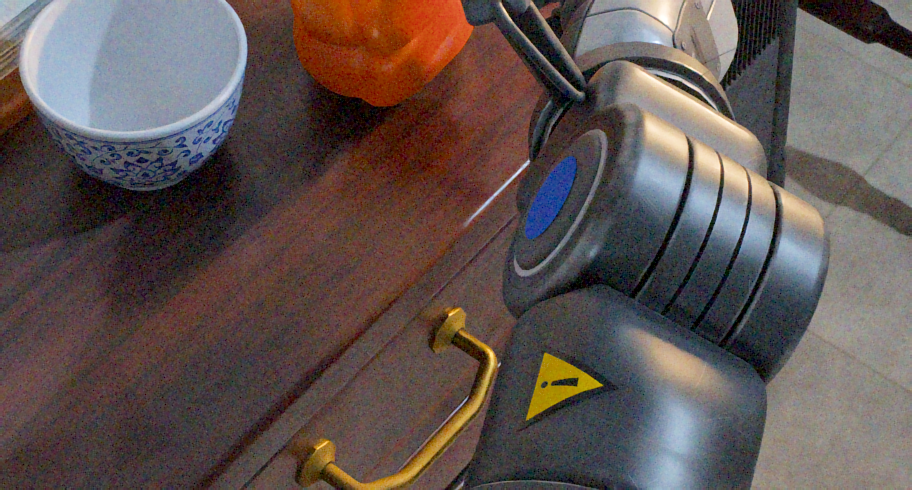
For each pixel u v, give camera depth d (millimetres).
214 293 784
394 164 824
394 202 812
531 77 853
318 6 795
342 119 838
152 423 748
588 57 652
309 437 830
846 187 1933
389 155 827
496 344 963
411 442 939
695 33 698
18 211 808
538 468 516
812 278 570
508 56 860
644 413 523
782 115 1582
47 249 796
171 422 749
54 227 803
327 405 829
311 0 797
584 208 561
